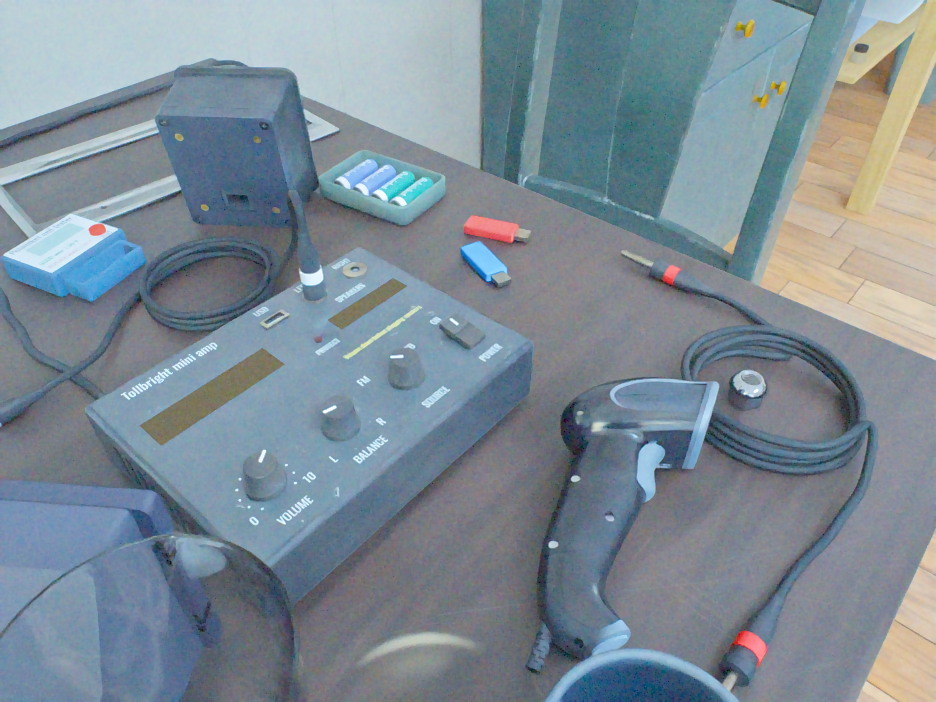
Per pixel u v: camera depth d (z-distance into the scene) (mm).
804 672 343
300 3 1017
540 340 519
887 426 456
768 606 357
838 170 2238
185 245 583
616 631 331
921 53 1756
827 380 486
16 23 768
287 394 409
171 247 610
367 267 498
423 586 378
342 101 1153
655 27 841
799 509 411
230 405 403
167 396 409
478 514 410
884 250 1921
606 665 248
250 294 535
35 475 434
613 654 248
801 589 374
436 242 611
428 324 453
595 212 989
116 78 871
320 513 350
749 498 416
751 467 433
